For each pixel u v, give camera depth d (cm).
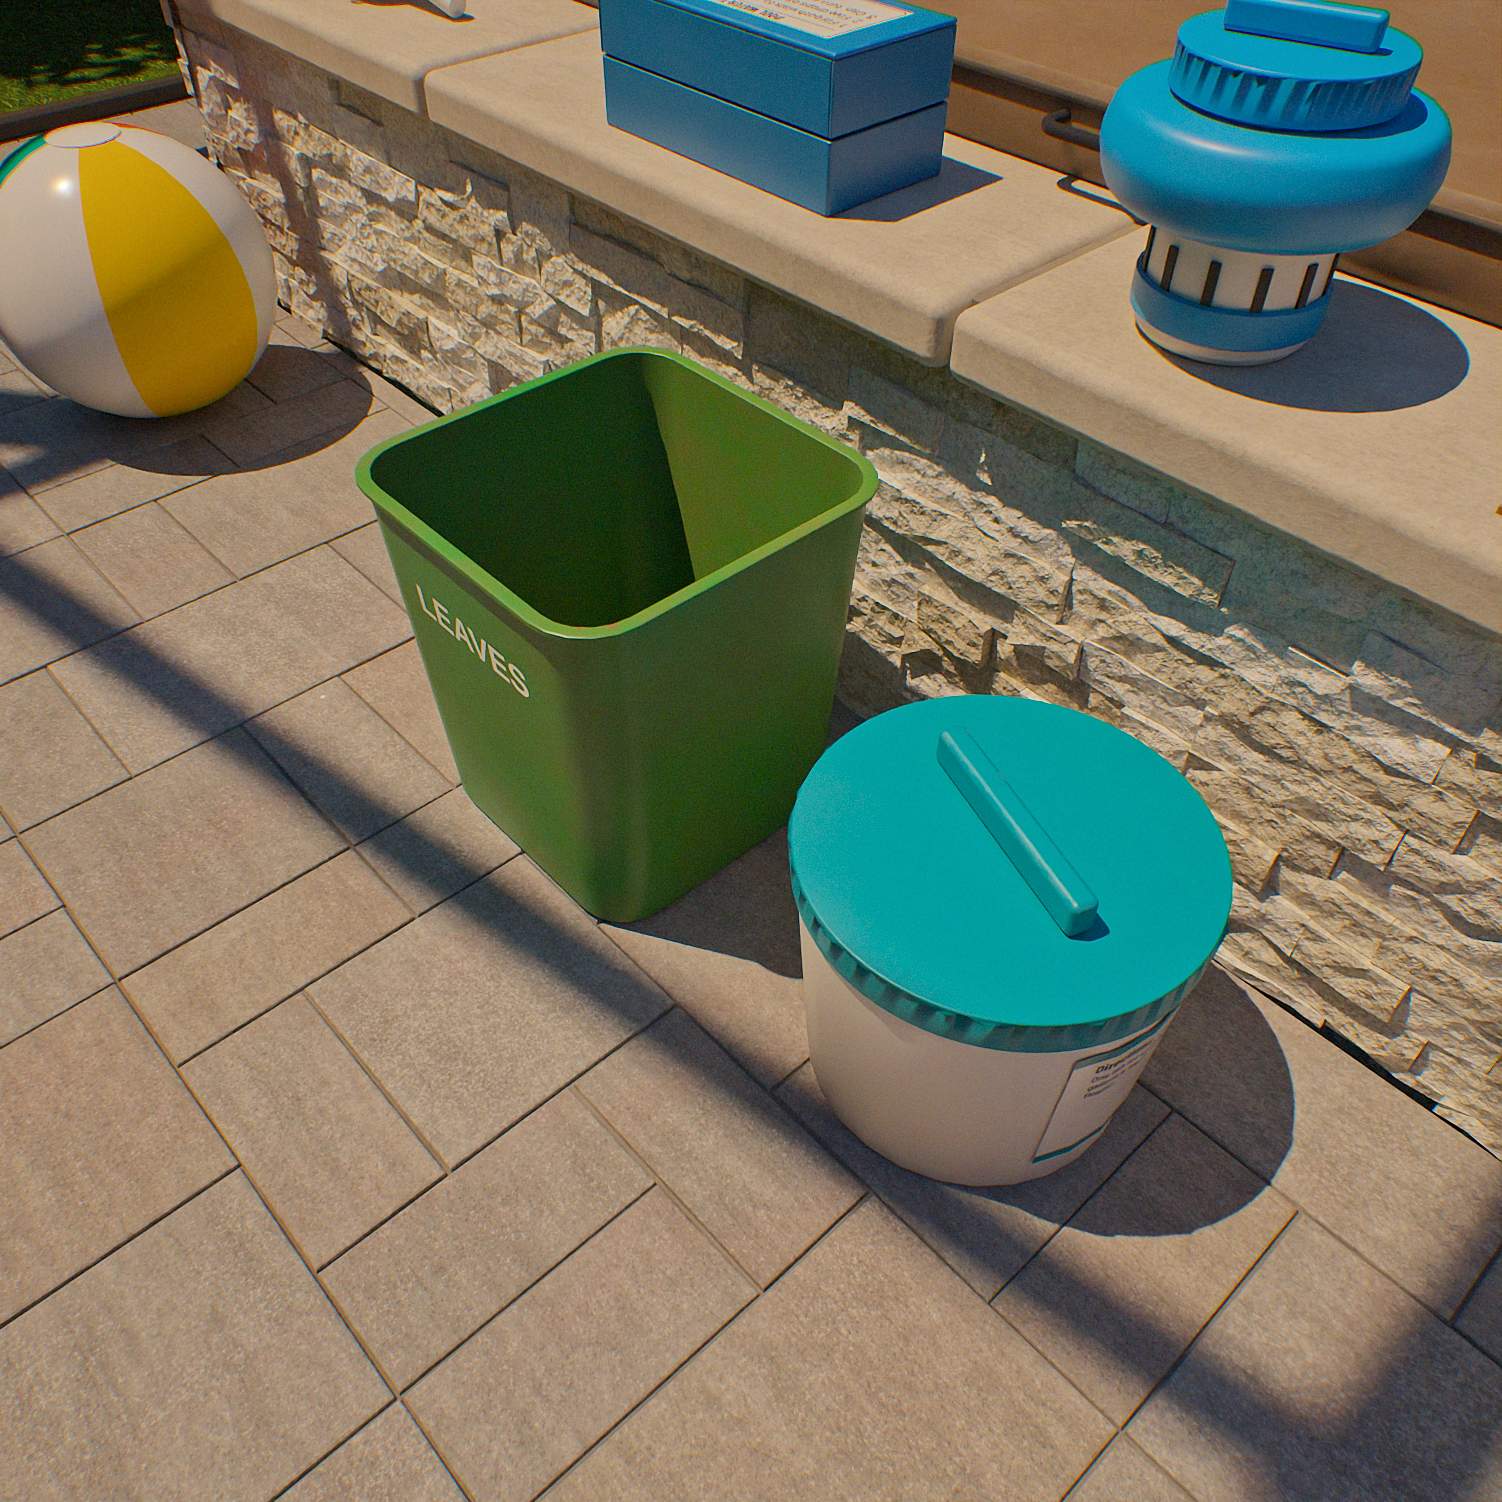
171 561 127.5
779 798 98.7
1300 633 75.1
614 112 100.9
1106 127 70.1
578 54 114.9
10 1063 87.0
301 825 102.5
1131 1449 70.1
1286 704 78.0
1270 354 73.6
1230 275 70.5
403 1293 76.1
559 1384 72.5
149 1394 72.0
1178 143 65.1
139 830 102.1
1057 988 66.4
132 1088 85.7
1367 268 81.8
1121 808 75.4
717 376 93.6
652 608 74.2
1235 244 66.3
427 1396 72.0
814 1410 71.5
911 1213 79.7
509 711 85.5
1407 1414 71.4
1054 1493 68.6
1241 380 73.4
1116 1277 76.8
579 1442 70.3
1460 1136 83.5
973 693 100.5
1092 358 75.2
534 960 93.2
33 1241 78.2
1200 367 74.5
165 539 130.2
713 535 101.7
